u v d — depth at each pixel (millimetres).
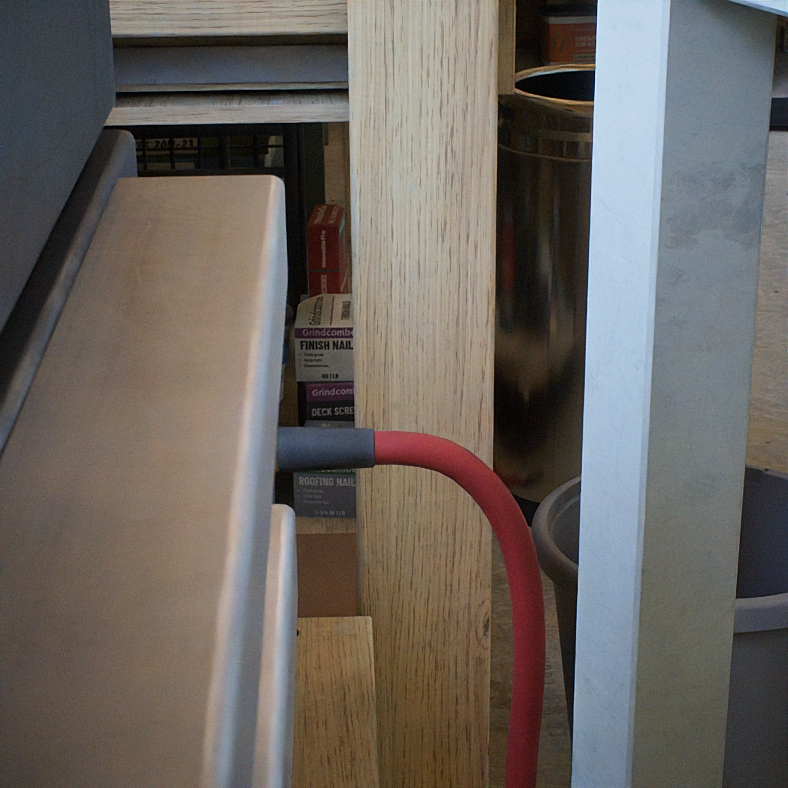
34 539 212
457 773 1239
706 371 548
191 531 214
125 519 217
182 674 183
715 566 577
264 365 268
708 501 566
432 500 1159
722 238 533
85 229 325
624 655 582
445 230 1090
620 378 555
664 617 576
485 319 1113
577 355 2079
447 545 1172
